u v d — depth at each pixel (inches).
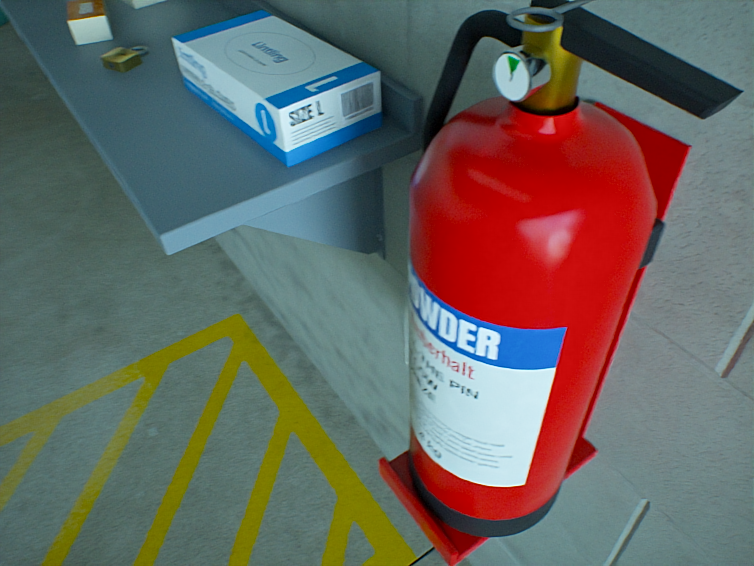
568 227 12.93
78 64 32.32
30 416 56.81
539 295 13.79
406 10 23.67
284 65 25.31
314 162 24.56
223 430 54.89
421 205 14.67
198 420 55.77
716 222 16.26
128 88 30.03
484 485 20.17
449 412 18.25
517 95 12.69
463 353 16.05
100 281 69.93
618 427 23.53
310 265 47.32
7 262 73.02
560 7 11.58
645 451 22.78
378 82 24.93
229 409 56.51
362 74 24.42
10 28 128.07
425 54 23.75
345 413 55.70
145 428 55.37
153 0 38.37
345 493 50.08
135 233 76.12
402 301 35.53
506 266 13.40
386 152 25.55
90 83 30.61
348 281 41.67
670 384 20.21
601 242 13.20
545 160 13.10
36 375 60.32
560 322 14.47
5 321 65.88
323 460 52.34
